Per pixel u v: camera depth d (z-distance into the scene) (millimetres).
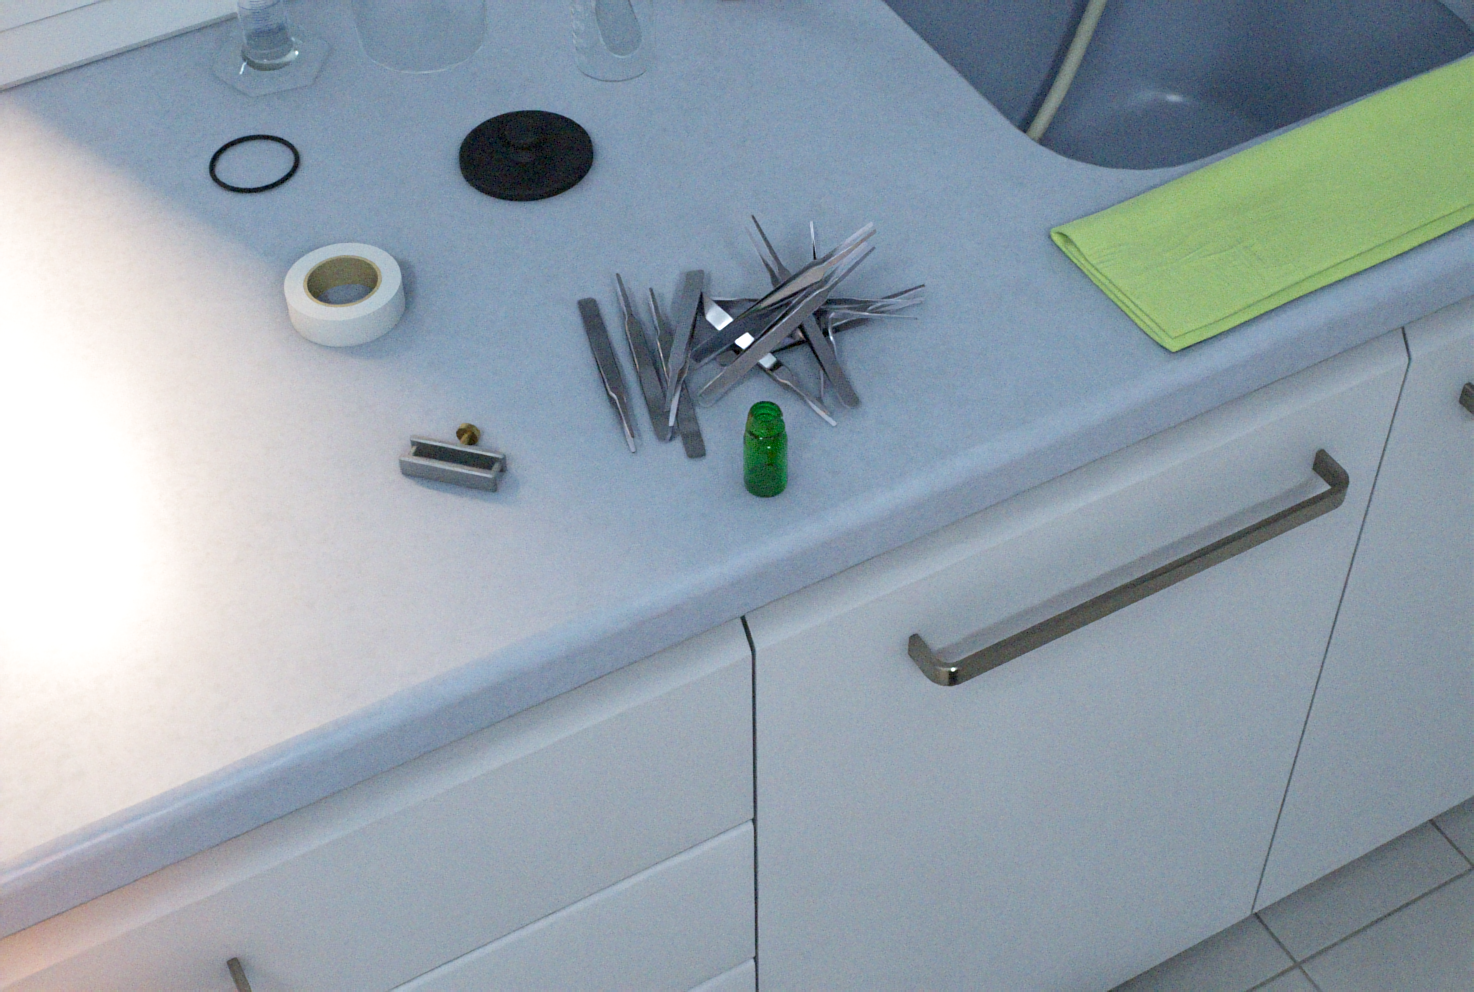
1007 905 1537
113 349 1177
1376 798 1743
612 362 1153
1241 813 1633
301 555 1075
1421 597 1547
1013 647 1248
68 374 1164
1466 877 1981
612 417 1136
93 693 1019
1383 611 1532
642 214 1245
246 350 1174
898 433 1125
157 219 1249
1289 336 1179
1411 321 1231
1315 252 1202
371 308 1167
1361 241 1207
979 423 1129
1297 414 1303
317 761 1003
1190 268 1196
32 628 1046
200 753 995
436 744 1038
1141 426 1162
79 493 1105
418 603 1053
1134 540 1304
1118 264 1194
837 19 1370
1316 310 1185
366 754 1017
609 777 1191
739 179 1265
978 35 1595
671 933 1332
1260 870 1720
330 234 1238
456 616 1047
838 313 1151
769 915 1378
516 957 1262
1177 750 1512
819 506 1091
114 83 1337
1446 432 1409
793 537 1081
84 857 967
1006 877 1508
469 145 1279
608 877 1256
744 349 1138
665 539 1078
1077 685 1383
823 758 1288
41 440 1131
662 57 1346
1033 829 1481
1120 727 1448
